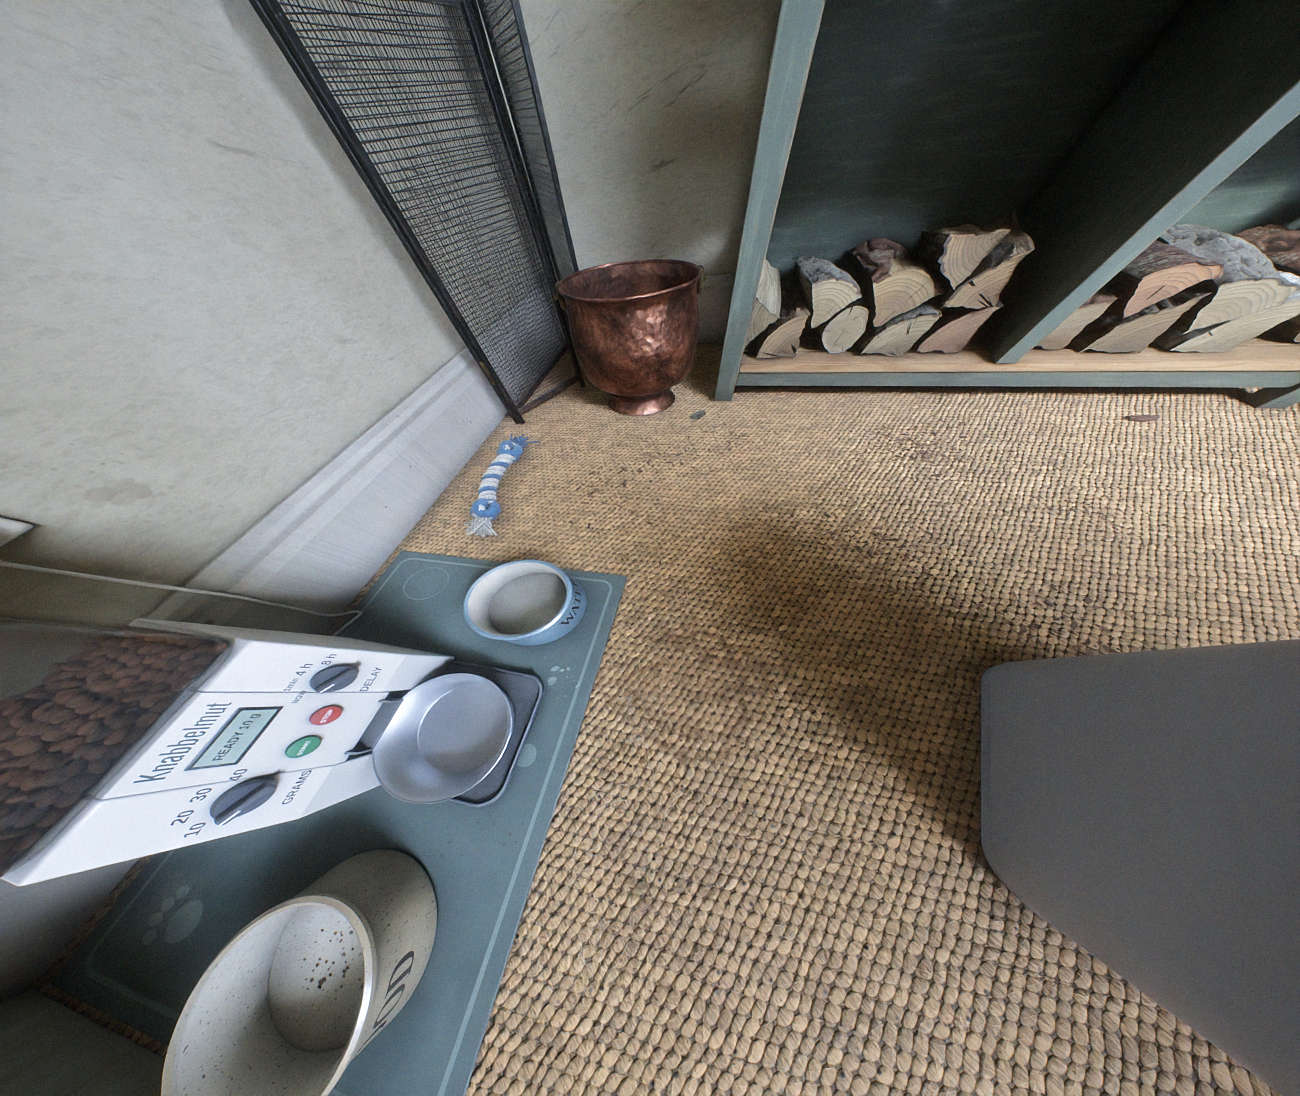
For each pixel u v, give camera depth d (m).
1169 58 0.398
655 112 0.551
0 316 0.232
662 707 0.373
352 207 0.422
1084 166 0.479
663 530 0.526
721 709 0.366
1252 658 0.192
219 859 0.325
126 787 0.202
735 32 0.472
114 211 0.266
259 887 0.310
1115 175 0.434
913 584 0.433
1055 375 0.572
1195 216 0.552
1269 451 0.508
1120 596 0.399
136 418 0.295
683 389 0.775
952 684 0.360
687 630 0.424
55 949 0.295
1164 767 0.204
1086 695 0.260
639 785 0.332
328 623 0.473
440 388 0.591
